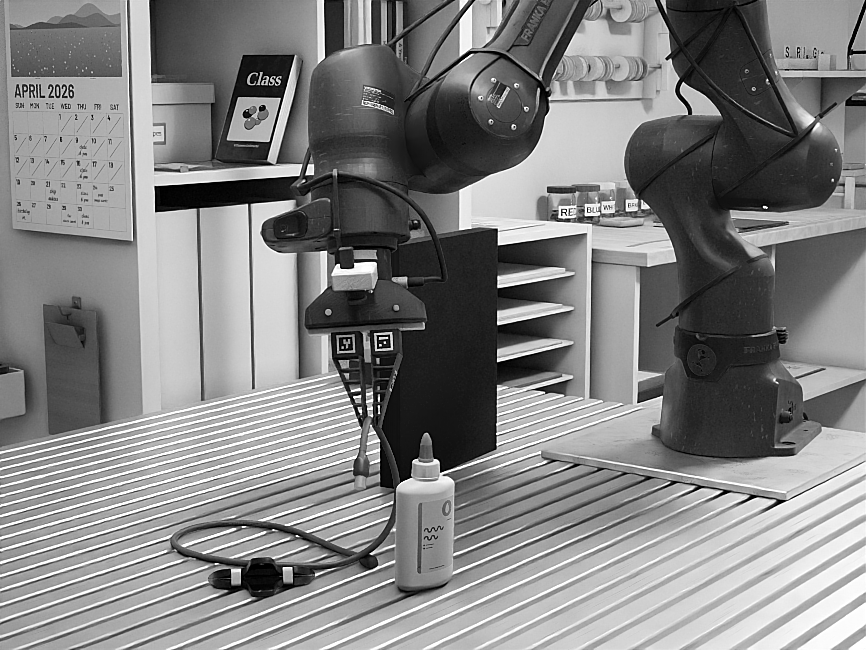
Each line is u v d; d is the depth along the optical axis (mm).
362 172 1358
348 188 1355
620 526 1544
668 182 1780
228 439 1913
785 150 1704
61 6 2225
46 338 2330
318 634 1259
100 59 2184
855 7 7611
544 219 3653
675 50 1713
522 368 3225
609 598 1332
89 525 1553
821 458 1775
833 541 1494
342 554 1448
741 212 3965
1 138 2365
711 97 1713
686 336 1797
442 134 1327
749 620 1278
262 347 2463
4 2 2309
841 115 4849
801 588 1357
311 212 1364
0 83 2349
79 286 2288
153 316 2230
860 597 1337
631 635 1244
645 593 1360
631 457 1780
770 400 1783
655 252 3098
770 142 1706
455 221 2766
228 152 2462
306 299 2523
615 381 3166
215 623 1271
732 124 1713
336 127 1364
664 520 1577
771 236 3482
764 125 1672
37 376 2382
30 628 1264
